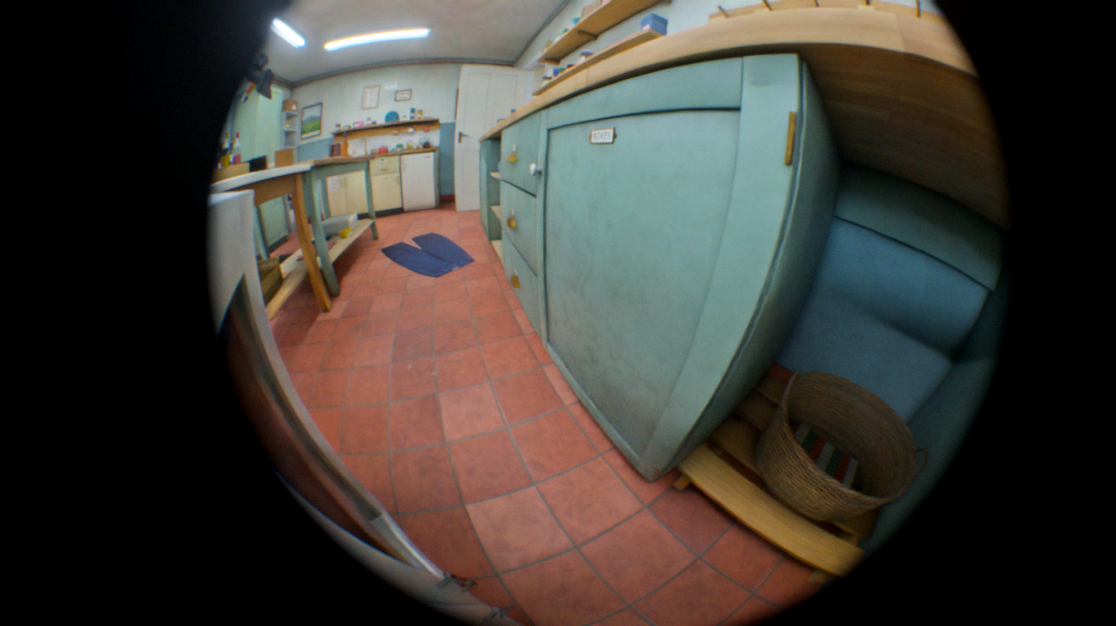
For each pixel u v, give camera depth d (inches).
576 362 23.44
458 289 48.63
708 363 9.75
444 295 45.41
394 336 30.45
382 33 46.84
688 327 11.01
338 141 76.14
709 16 26.61
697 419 10.44
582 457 20.18
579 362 22.77
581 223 18.23
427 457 14.92
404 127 103.25
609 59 11.61
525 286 34.53
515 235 35.50
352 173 77.94
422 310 39.04
